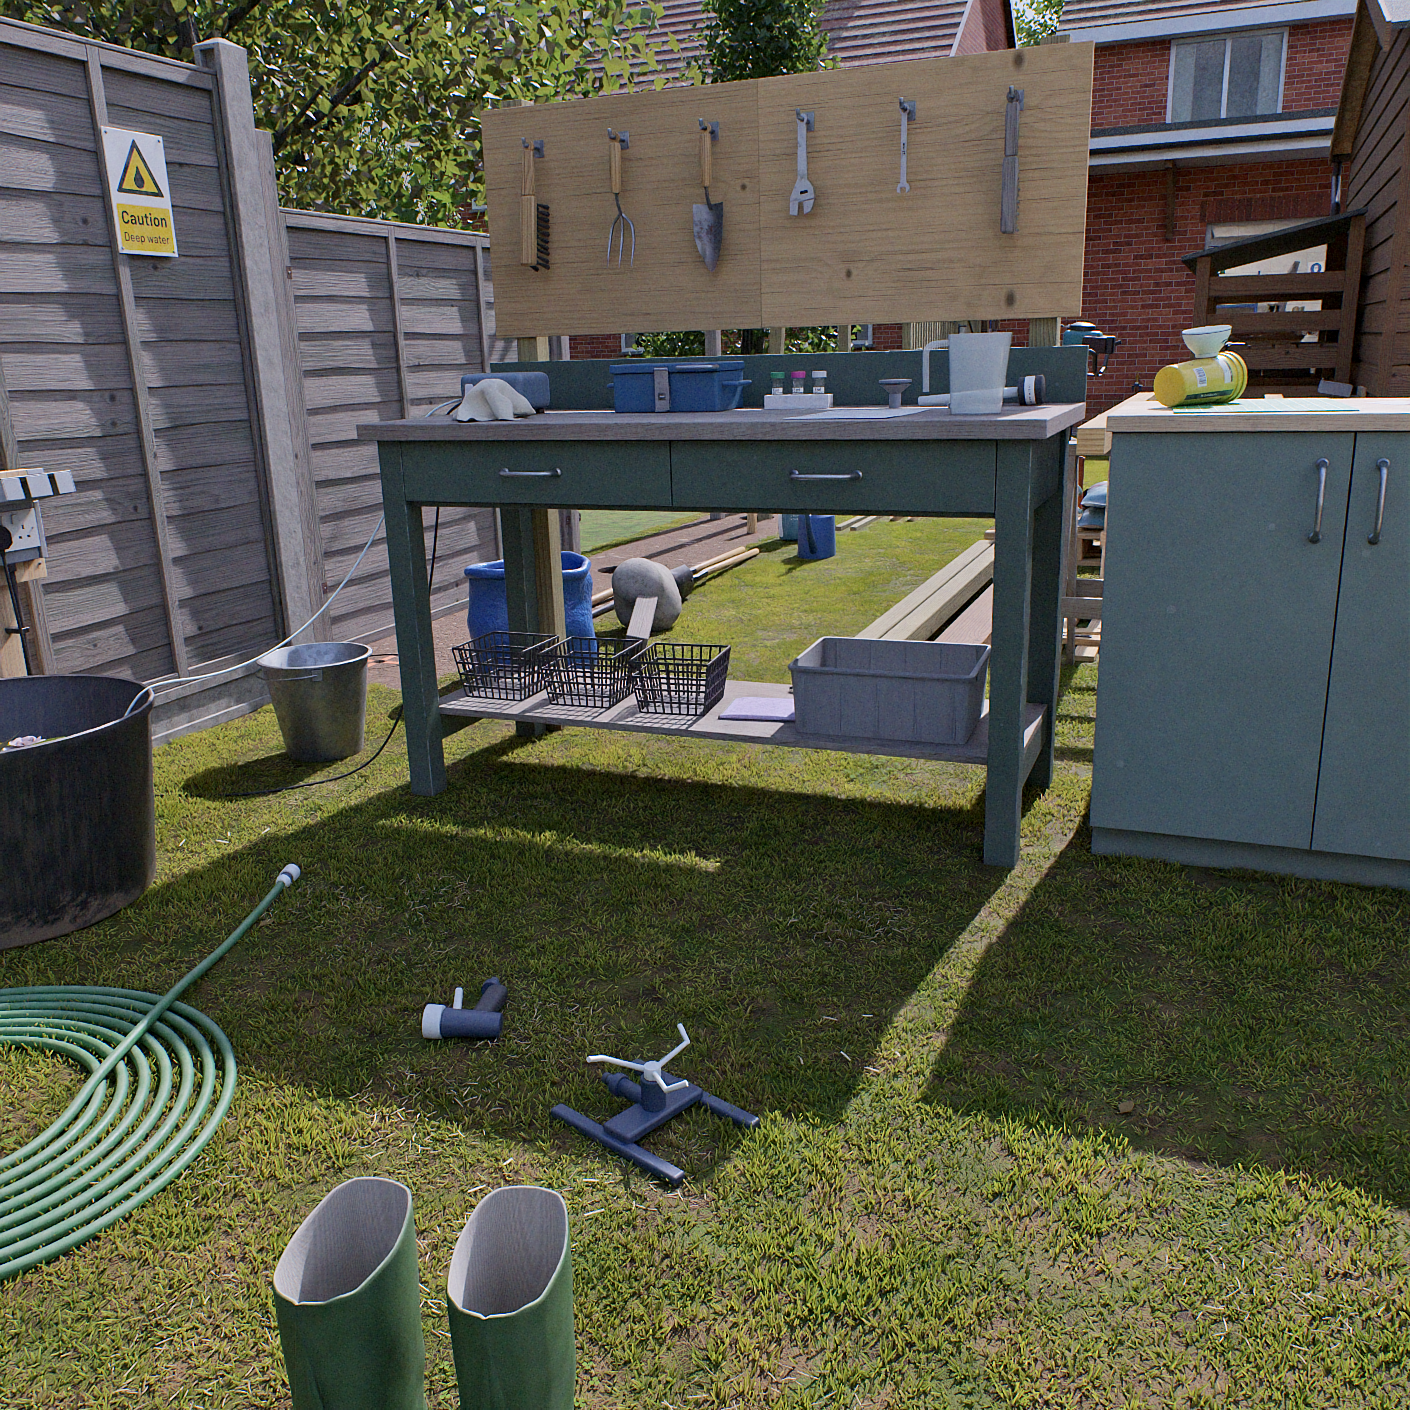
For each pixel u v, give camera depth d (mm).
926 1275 1436
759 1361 1322
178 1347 1363
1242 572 2286
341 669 3266
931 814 2822
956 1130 1692
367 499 4656
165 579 3482
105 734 2323
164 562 3474
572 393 3228
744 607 5128
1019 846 2570
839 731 2727
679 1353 1336
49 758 2246
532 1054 1915
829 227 2881
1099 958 2132
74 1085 1868
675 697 3050
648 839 2741
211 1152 1701
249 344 3705
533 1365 930
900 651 2916
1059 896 2398
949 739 2645
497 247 3210
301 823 2883
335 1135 1725
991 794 2506
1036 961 2137
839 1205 1555
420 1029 1996
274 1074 1875
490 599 3954
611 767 3194
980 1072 1831
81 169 3152
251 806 3001
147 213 3322
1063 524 2824
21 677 2710
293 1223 1557
